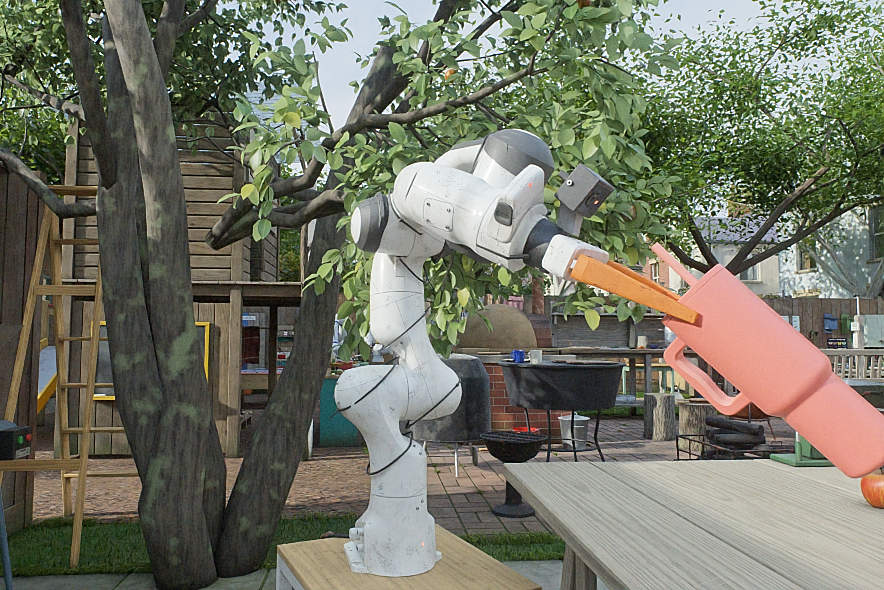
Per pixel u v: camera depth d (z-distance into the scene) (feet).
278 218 8.889
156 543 8.624
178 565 8.687
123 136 9.320
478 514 12.635
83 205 9.576
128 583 9.040
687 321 2.193
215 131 18.810
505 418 20.724
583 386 14.078
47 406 30.796
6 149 10.272
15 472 11.292
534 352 14.496
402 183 3.717
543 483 3.961
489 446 12.623
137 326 9.236
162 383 8.797
